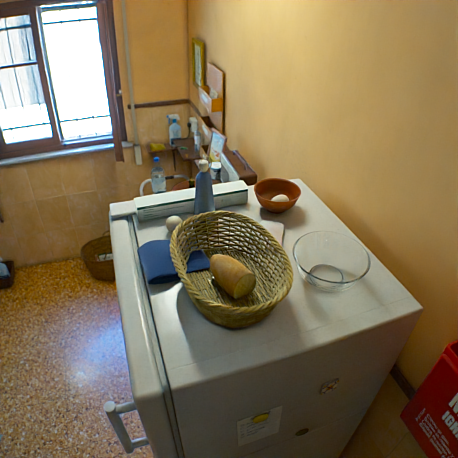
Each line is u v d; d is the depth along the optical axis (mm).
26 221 2793
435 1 611
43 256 3026
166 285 759
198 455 760
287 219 973
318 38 1005
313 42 1033
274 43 1266
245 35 1500
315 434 942
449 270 709
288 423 821
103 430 1935
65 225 2943
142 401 559
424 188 742
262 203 960
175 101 2687
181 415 625
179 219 891
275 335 665
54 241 2986
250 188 1099
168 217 959
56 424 1931
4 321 2514
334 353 687
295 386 712
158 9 2292
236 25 1575
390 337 742
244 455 860
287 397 730
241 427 740
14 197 2648
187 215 972
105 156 2743
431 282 763
